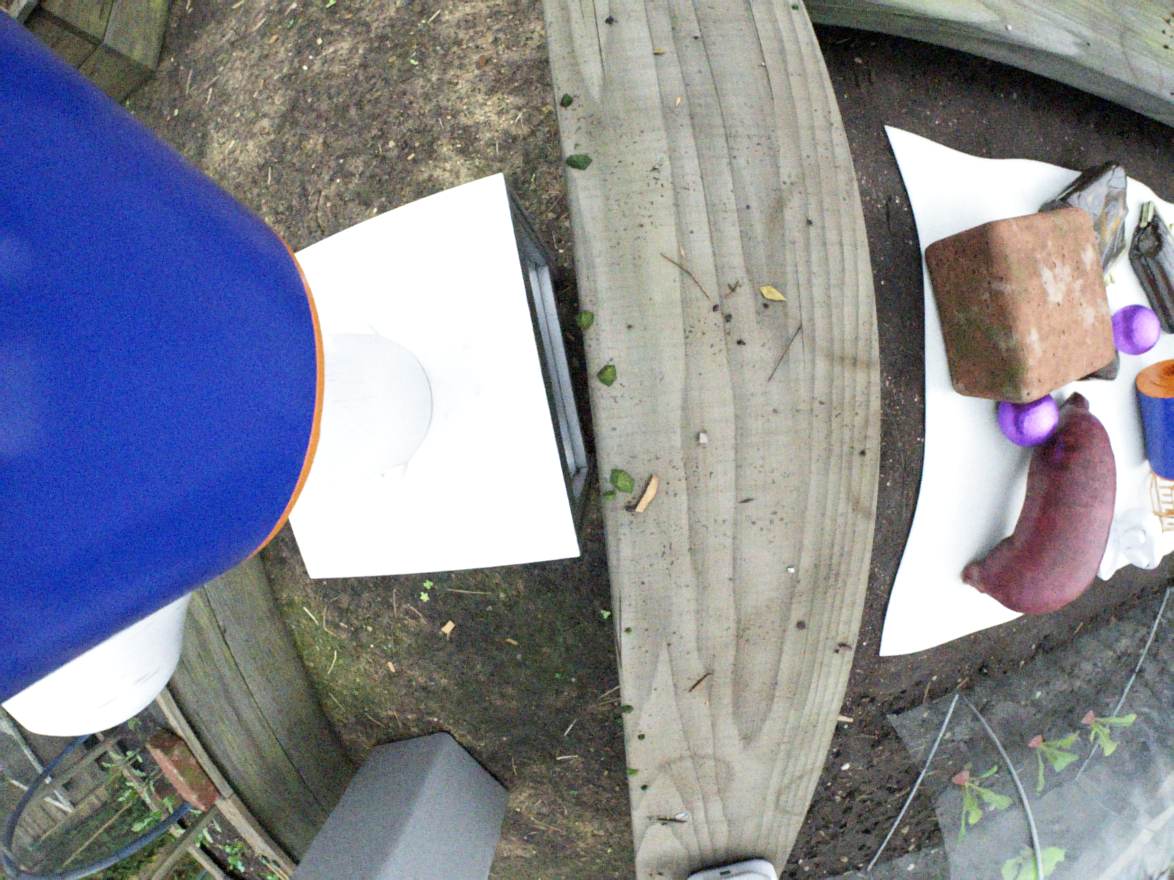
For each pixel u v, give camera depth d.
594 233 0.147
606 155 0.140
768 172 0.135
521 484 0.418
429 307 0.394
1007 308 0.137
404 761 0.909
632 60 0.130
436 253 0.383
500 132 0.700
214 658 0.725
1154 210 0.129
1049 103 0.143
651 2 0.123
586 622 0.874
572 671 0.911
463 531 0.435
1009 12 0.091
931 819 0.273
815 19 0.131
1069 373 0.131
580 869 1.119
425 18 0.650
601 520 0.823
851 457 0.152
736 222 0.140
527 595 0.878
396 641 0.950
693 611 0.172
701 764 0.190
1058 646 0.220
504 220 0.370
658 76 0.131
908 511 0.221
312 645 0.997
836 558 0.161
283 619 0.990
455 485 0.426
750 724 0.182
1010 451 0.202
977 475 0.208
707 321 0.149
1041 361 0.134
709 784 0.194
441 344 0.400
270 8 0.655
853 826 0.284
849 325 0.143
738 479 0.159
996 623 0.225
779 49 0.121
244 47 0.686
